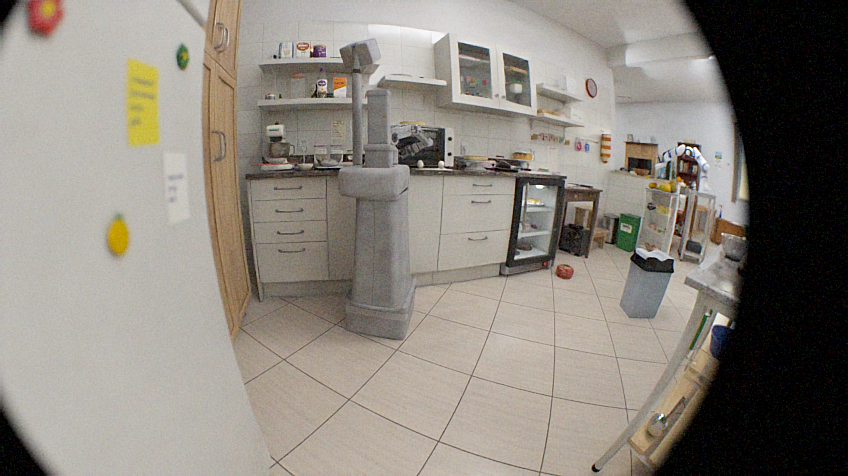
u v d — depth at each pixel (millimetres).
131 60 212
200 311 419
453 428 822
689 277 301
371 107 1219
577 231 2362
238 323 1305
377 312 1427
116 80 195
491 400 927
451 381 1082
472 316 1600
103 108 183
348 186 1264
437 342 1382
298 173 1639
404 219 1377
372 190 1226
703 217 2455
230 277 1261
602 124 2591
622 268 1946
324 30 1987
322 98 1878
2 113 68
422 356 1279
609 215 2654
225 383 472
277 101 1838
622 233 2422
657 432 289
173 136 345
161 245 312
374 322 1449
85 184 169
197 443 288
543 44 2247
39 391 80
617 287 1627
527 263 2062
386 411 947
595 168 2712
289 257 1791
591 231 2250
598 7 1559
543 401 842
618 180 2632
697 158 1516
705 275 279
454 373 1131
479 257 2008
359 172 1234
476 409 896
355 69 1298
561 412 751
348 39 2034
